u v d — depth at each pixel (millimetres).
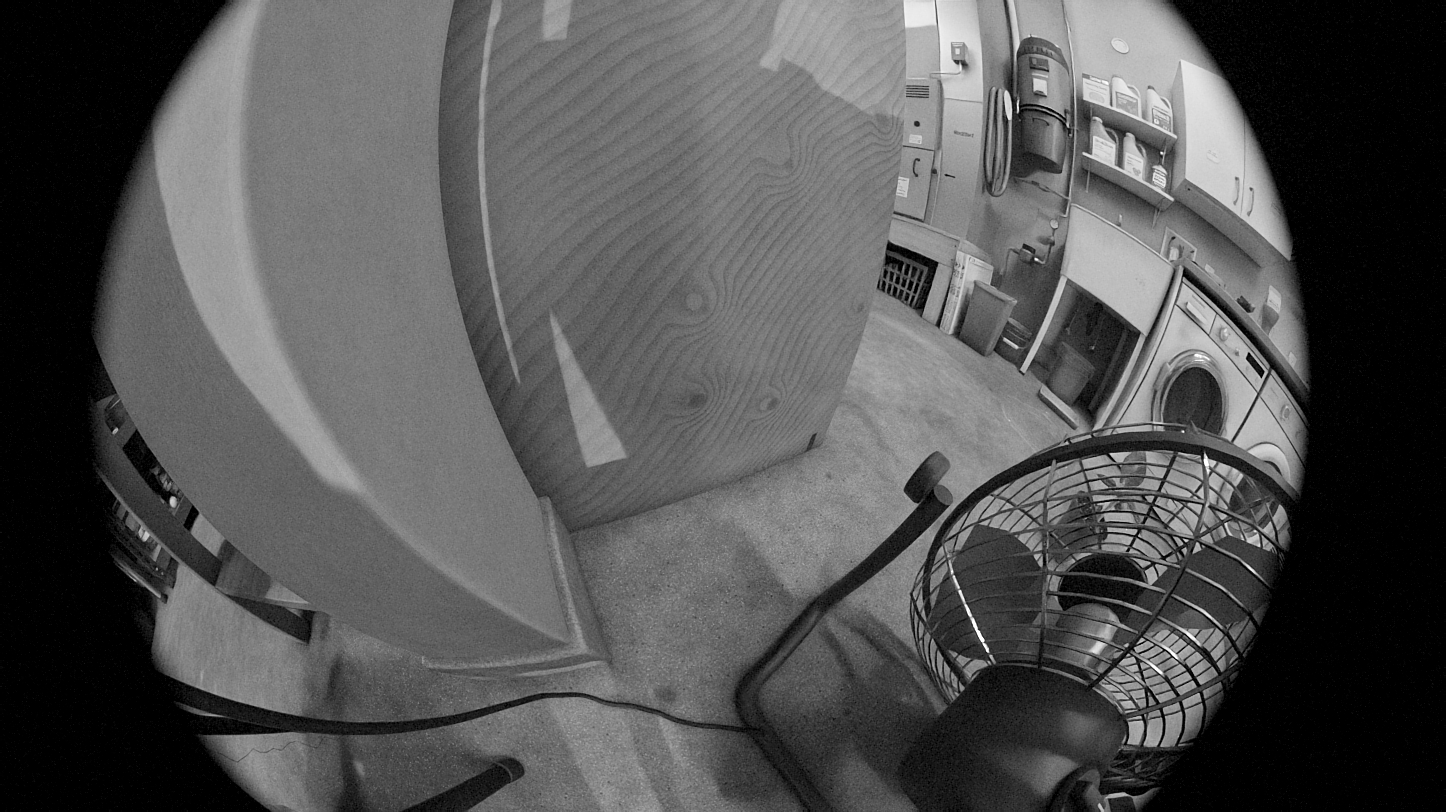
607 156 169
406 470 72
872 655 244
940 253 1051
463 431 138
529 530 212
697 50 133
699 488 449
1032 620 85
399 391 78
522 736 140
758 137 199
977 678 76
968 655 124
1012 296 1172
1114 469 374
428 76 53
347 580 51
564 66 112
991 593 132
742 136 194
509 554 147
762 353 345
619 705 200
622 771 131
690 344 296
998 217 1032
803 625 278
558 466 309
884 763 110
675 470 398
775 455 492
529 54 94
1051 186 633
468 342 171
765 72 159
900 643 248
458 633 107
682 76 146
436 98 71
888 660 232
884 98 199
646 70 135
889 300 1400
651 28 111
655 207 207
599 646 225
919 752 50
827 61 160
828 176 244
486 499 144
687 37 123
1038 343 794
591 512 377
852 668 234
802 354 377
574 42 101
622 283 233
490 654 146
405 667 146
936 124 791
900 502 441
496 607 103
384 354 69
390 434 67
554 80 116
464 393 151
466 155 122
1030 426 605
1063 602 81
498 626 116
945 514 409
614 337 257
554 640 159
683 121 172
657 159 184
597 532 393
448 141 109
